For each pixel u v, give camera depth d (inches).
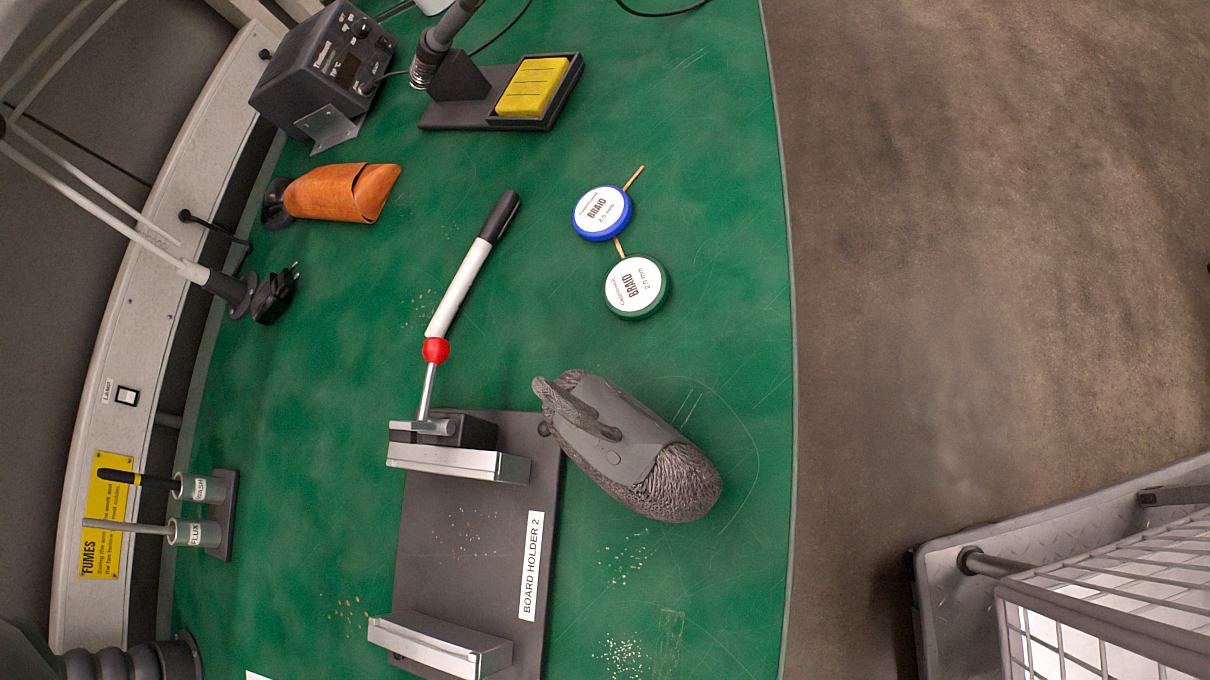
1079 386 29.58
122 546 16.12
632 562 11.04
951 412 33.61
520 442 12.72
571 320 13.61
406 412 14.91
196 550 17.81
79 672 11.15
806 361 39.43
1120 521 21.69
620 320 13.05
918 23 44.08
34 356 14.65
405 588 12.71
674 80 14.95
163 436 20.97
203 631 16.28
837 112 44.84
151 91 19.18
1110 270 30.33
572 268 14.12
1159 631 5.86
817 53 47.83
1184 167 28.37
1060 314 31.61
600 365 12.87
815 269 41.34
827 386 38.17
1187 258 27.03
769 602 9.65
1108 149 32.35
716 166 13.36
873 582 32.31
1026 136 36.28
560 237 14.62
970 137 38.63
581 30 17.59
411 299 16.29
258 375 18.96
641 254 13.41
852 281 39.75
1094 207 32.05
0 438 12.94
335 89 19.36
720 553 10.38
